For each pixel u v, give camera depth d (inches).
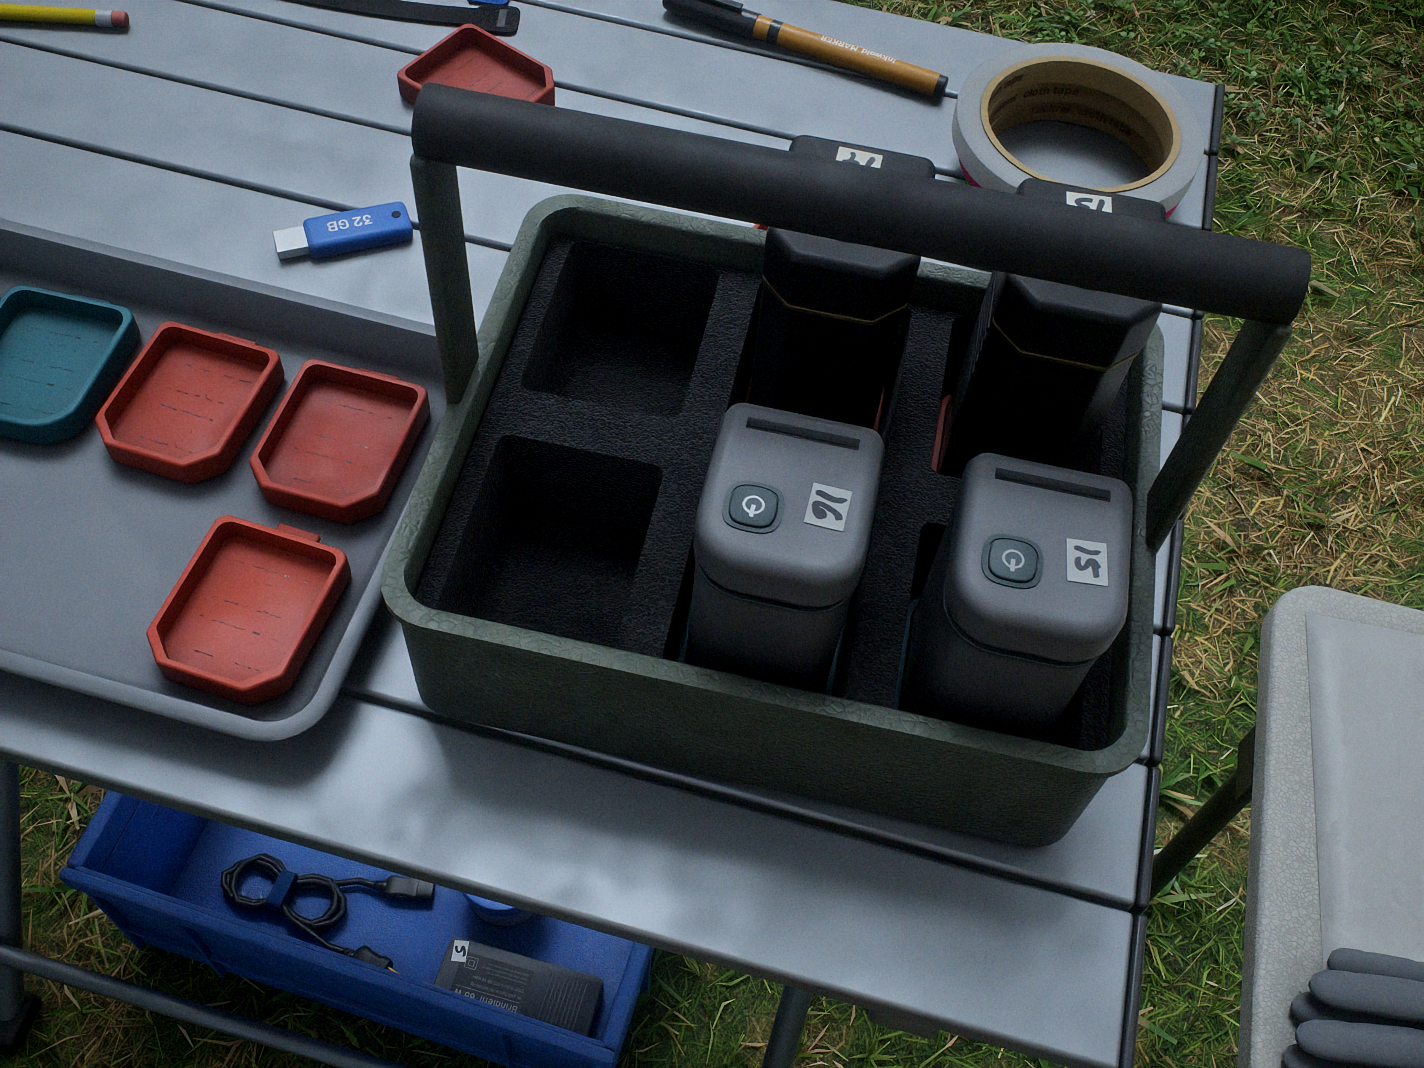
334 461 19.60
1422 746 29.46
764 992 43.39
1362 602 31.37
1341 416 57.45
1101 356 15.46
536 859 16.90
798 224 13.60
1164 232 13.21
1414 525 54.62
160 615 17.72
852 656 16.06
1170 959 44.67
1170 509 15.89
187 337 20.45
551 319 19.12
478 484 17.07
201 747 17.44
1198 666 50.61
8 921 39.33
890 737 15.48
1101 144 24.52
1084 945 16.70
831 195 13.36
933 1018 16.17
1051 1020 16.20
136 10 25.03
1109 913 16.94
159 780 17.18
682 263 19.33
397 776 17.38
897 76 24.75
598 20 25.60
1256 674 50.57
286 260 21.96
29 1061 41.09
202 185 22.75
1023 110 24.41
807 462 14.66
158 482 19.45
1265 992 26.45
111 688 16.86
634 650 15.94
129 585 18.54
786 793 17.54
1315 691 30.04
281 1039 38.20
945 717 15.83
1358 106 68.32
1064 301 15.05
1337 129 66.53
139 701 16.79
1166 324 22.26
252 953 39.37
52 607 18.30
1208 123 25.00
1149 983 44.21
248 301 20.55
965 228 13.29
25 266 21.14
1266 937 27.04
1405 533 54.39
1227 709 49.52
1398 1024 25.83
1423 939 27.16
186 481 19.30
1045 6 70.43
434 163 14.19
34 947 42.88
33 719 17.52
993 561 14.06
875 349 16.40
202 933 39.21
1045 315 15.12
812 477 14.56
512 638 15.40
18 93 23.68
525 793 17.35
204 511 19.24
